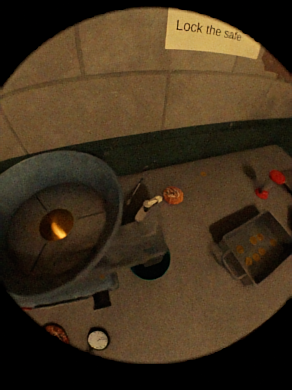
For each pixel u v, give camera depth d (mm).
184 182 586
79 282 209
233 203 538
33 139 375
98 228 249
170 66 352
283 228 426
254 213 516
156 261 284
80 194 287
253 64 400
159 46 311
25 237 230
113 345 288
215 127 560
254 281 335
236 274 394
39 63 258
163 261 373
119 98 376
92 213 265
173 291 367
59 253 220
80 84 321
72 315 319
